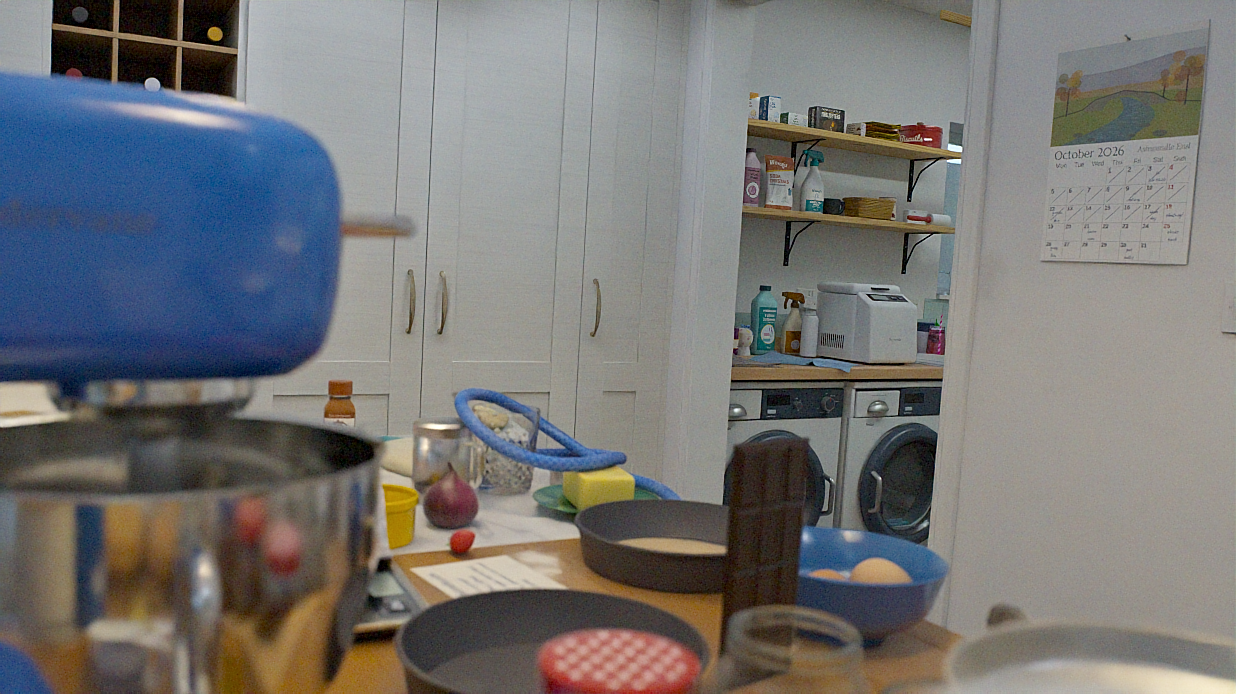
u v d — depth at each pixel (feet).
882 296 12.198
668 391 10.349
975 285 6.867
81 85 1.230
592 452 4.183
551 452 4.322
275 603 1.273
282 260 1.363
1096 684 1.106
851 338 12.183
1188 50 5.549
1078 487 6.178
